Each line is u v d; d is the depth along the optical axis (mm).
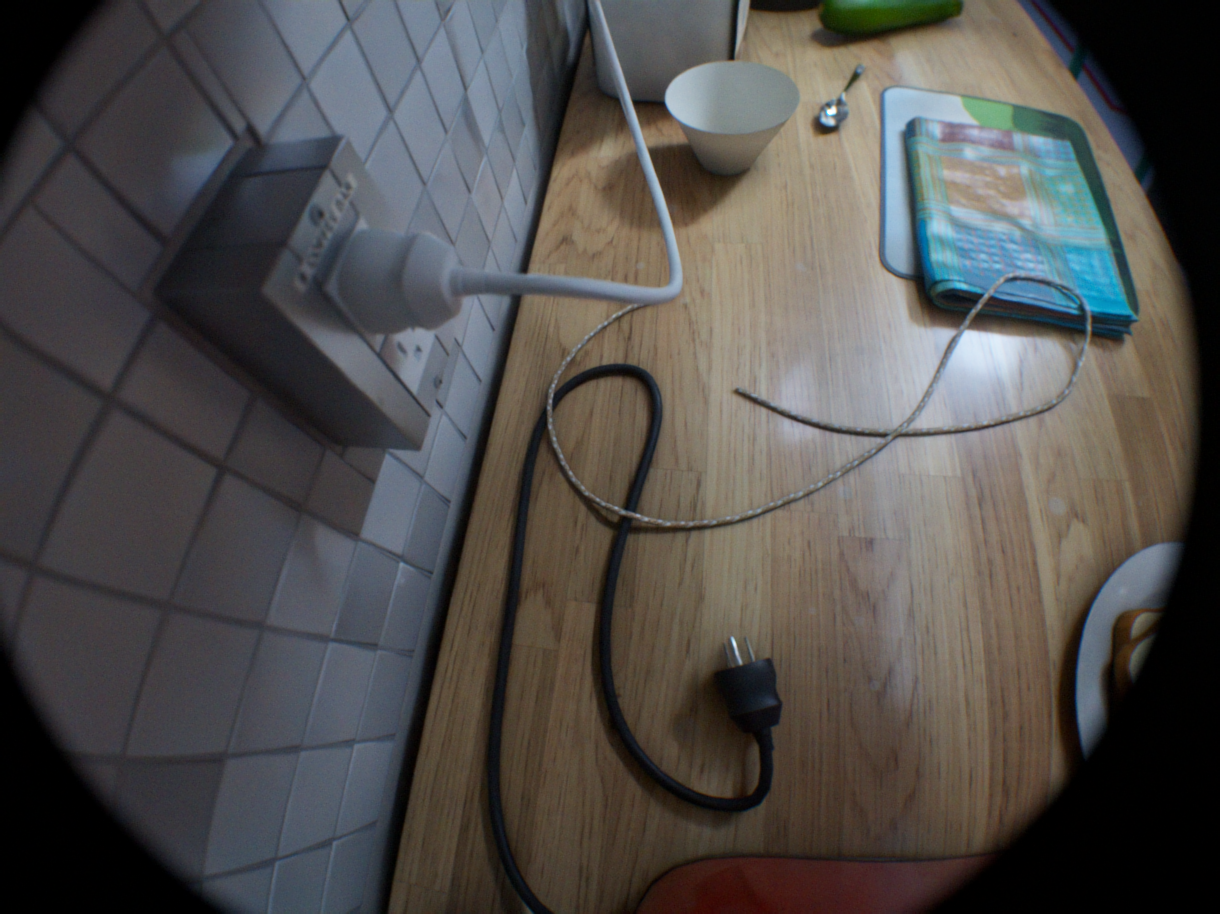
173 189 155
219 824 174
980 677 281
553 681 319
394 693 309
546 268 480
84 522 132
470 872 274
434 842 284
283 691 215
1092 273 378
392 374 217
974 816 247
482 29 380
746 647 296
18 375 113
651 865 265
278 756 210
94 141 126
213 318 162
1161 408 332
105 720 134
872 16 557
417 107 300
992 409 356
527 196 515
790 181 488
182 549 166
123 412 145
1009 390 360
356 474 265
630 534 355
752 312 424
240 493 191
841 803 265
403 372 223
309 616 232
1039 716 264
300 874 217
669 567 341
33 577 117
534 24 503
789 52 591
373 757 285
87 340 132
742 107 503
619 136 554
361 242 180
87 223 128
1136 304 372
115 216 136
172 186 154
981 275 388
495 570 357
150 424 154
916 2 560
